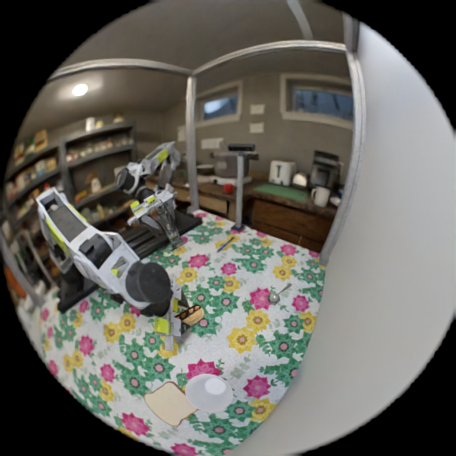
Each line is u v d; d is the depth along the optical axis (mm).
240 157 541
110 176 1556
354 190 342
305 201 732
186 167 1647
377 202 178
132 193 398
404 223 84
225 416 77
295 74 671
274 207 838
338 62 290
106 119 1041
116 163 1570
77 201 940
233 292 403
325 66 417
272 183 1023
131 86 645
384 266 112
